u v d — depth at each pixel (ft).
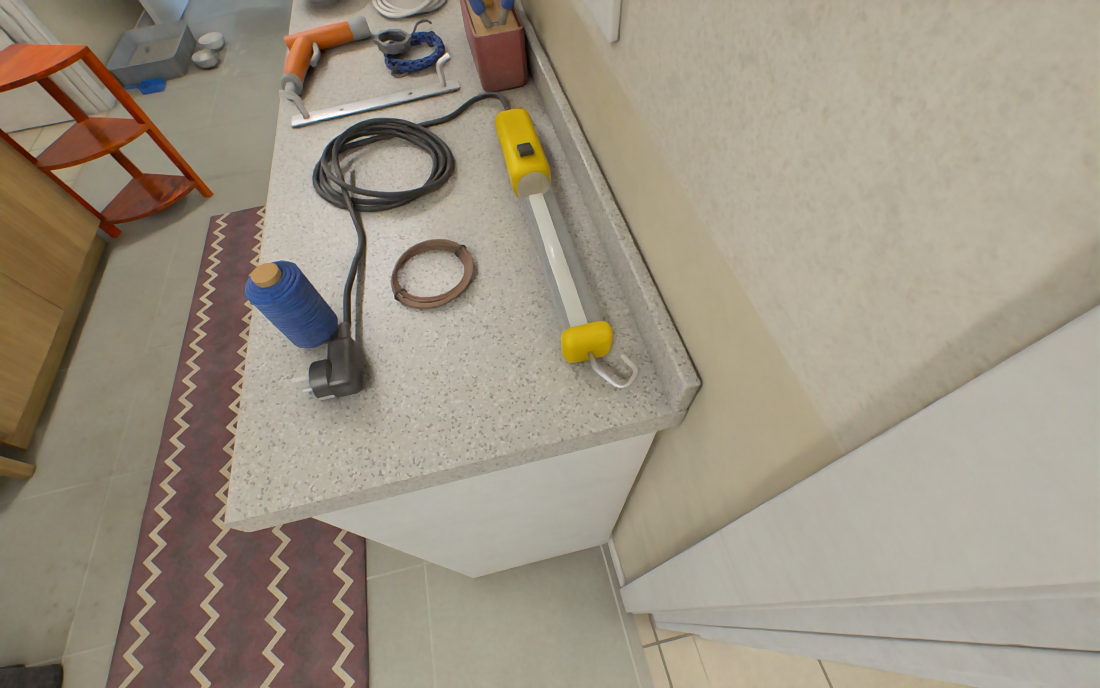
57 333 5.222
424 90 2.152
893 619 0.863
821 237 0.615
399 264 1.564
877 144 0.499
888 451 0.525
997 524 0.416
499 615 3.572
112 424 4.718
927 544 0.500
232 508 1.200
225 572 3.867
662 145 1.041
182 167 6.091
